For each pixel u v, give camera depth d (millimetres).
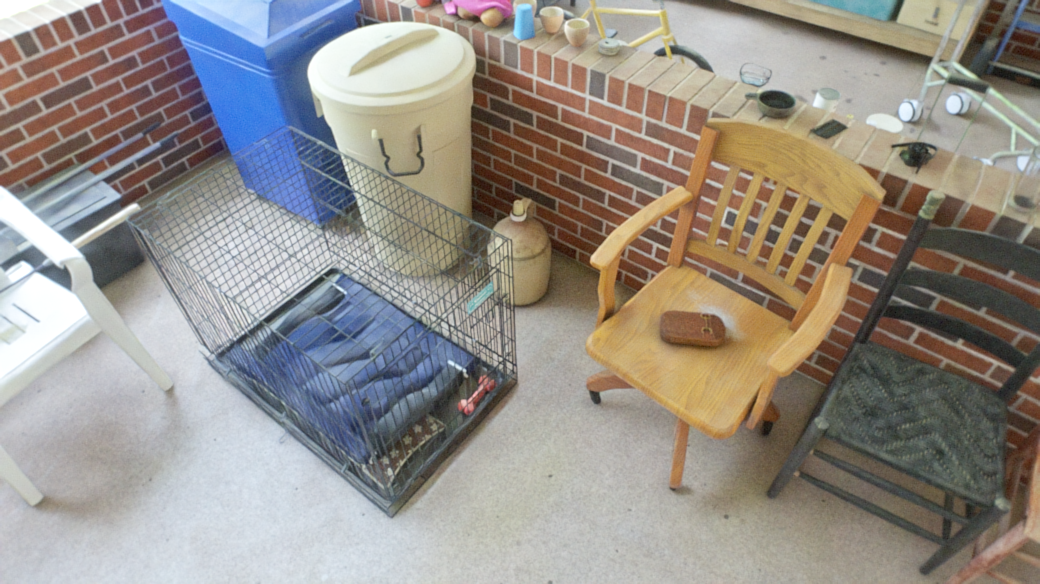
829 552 1874
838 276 1681
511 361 2254
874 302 1776
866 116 3413
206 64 2486
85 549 1923
